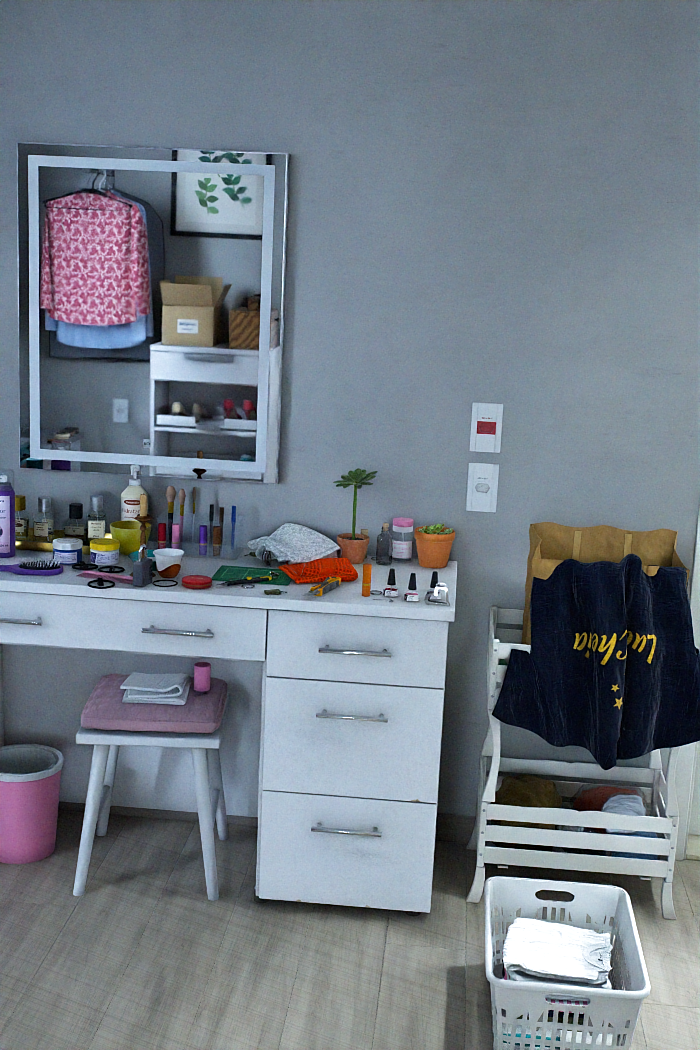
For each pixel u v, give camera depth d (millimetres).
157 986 2771
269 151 3179
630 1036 2516
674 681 3010
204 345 3259
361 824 3025
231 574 3091
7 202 3259
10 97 3206
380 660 2940
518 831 3132
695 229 3130
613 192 3129
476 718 3429
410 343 3244
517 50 3082
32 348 3298
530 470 3283
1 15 3168
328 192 3186
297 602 2916
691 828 3560
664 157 3102
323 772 3007
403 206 3178
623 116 3091
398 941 2992
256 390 3271
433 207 3172
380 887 3053
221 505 3371
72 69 3179
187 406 3294
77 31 3160
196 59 3149
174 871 3268
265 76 3143
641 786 3428
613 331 3195
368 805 3014
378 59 3113
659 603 3005
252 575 3091
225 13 3122
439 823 3489
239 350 3254
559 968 2675
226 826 3438
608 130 3101
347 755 2993
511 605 3358
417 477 3311
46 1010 2669
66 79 3185
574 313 3194
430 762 2979
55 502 3408
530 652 3033
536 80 3092
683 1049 2637
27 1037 2578
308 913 3097
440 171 3153
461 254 3189
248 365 3260
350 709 2970
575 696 3046
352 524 3258
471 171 3147
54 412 3328
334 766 3002
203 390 3283
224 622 2954
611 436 3248
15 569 3018
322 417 3301
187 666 3450
